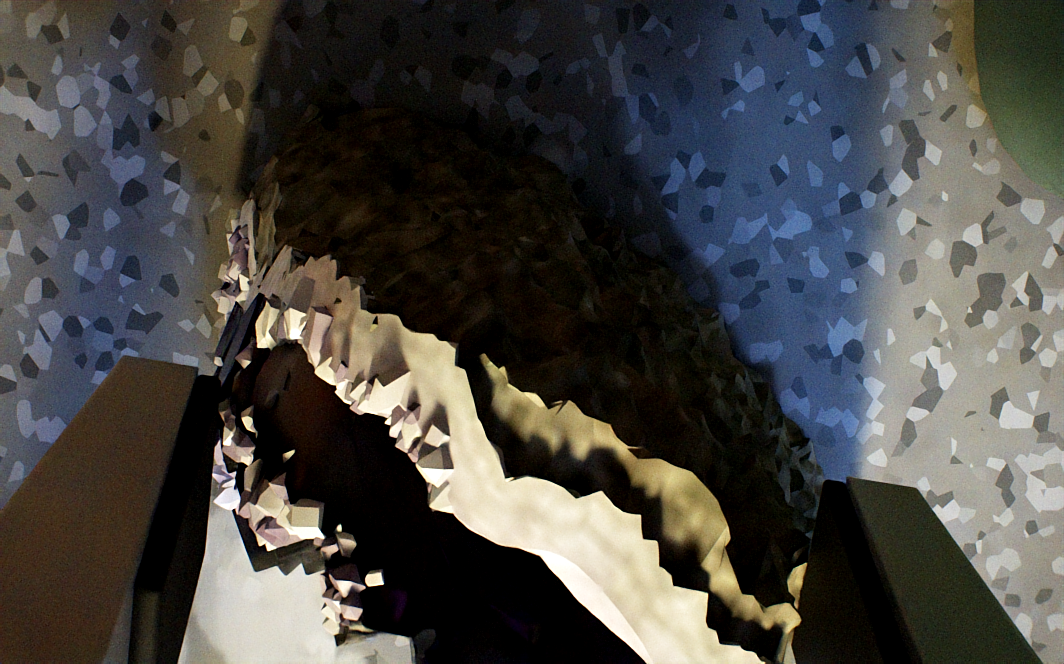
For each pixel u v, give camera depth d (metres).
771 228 0.243
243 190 0.238
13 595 0.121
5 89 0.234
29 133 0.235
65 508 0.132
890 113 0.242
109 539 0.129
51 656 0.115
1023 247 0.245
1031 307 0.246
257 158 0.237
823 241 0.243
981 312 0.246
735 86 0.241
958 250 0.245
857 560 0.150
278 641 0.244
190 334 0.239
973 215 0.244
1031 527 0.249
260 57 0.236
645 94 0.240
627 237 0.242
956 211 0.244
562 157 0.240
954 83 0.242
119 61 0.235
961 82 0.243
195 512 0.147
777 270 0.243
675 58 0.240
